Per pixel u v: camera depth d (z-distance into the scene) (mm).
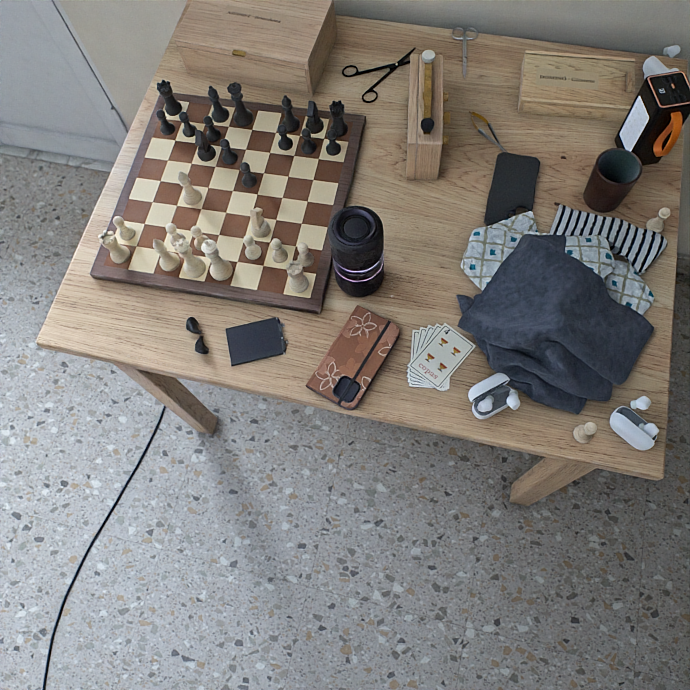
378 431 1688
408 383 950
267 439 1696
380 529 1594
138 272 1028
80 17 1437
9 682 1510
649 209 1038
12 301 1896
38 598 1577
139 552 1605
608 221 1025
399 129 1126
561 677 1452
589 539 1559
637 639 1472
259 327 992
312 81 1138
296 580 1560
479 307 957
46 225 1991
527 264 963
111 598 1568
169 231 1003
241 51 1106
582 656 1465
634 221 1031
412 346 970
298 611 1534
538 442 906
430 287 1007
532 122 1116
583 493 1600
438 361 957
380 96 1156
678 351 1725
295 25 1117
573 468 1109
